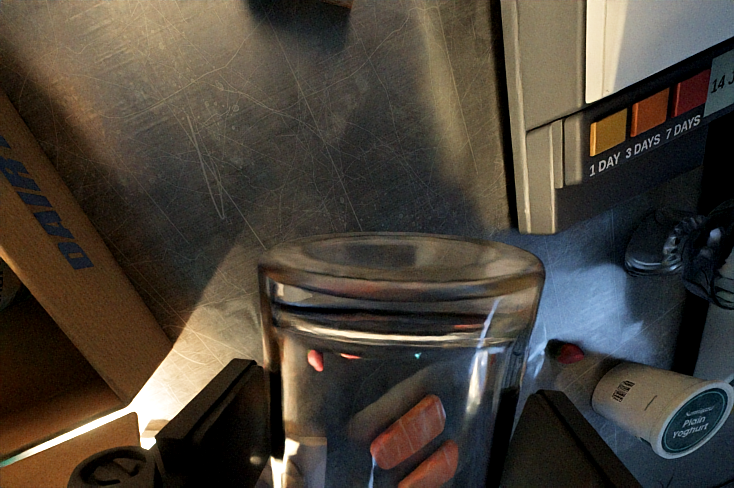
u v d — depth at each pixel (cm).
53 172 23.5
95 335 20.3
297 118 25.8
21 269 16.6
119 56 22.3
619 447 53.8
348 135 27.0
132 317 25.9
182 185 26.2
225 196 27.1
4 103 21.2
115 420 20.6
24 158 20.8
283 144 26.3
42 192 21.2
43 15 20.8
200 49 22.9
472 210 31.8
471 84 27.2
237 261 29.4
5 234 16.6
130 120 23.8
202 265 29.0
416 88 26.5
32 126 22.9
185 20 22.2
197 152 25.4
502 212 32.5
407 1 24.1
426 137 28.2
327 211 29.2
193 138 25.0
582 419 7.6
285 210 28.5
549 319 39.5
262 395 9.5
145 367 24.6
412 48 25.4
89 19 21.3
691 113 24.3
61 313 18.1
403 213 30.6
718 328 41.9
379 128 27.2
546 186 27.6
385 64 25.4
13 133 20.8
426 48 25.5
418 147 28.4
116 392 20.4
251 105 24.9
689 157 28.4
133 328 25.3
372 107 26.5
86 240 24.0
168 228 27.2
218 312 31.1
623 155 24.6
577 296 38.8
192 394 34.2
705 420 39.2
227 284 30.1
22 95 22.1
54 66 21.8
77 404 24.6
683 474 220.9
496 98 28.0
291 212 28.6
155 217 26.7
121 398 20.6
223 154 25.8
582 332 41.4
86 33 21.5
